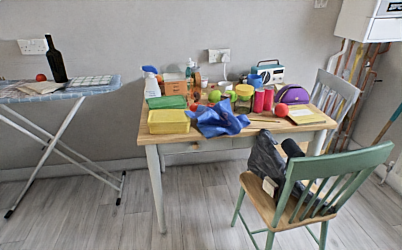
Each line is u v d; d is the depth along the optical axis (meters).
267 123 1.214
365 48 1.800
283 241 1.449
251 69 1.638
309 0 1.568
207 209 1.668
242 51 1.675
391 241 1.450
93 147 1.889
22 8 1.367
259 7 1.545
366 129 2.045
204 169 2.040
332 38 1.722
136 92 1.714
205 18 1.532
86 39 1.493
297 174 0.774
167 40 1.566
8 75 1.534
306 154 1.377
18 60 1.498
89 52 1.533
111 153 1.942
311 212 1.089
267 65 1.653
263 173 1.292
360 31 1.465
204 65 1.687
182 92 1.414
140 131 1.153
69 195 1.786
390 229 1.521
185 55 1.632
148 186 1.866
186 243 1.443
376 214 1.620
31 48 1.437
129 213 1.641
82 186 1.868
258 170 1.303
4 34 1.419
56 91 1.321
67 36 1.469
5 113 1.653
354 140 2.190
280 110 1.233
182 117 1.129
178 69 1.674
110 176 1.821
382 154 0.831
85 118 1.757
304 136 1.273
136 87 1.695
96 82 1.355
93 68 1.587
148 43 1.558
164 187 1.856
